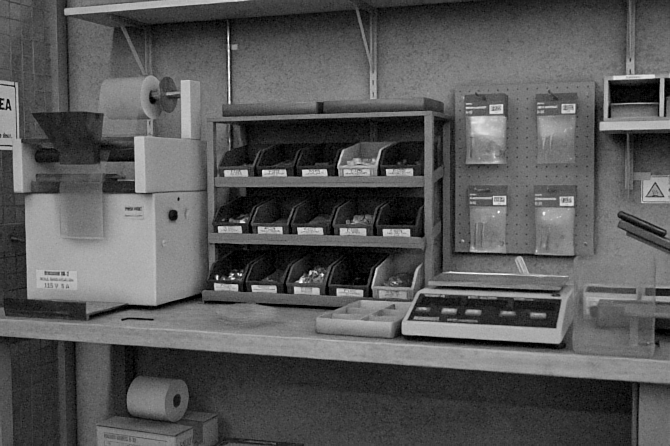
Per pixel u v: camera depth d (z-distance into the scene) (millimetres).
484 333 1729
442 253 2403
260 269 2351
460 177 2350
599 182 2252
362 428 2512
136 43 2696
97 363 2809
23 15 2833
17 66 2852
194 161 2378
